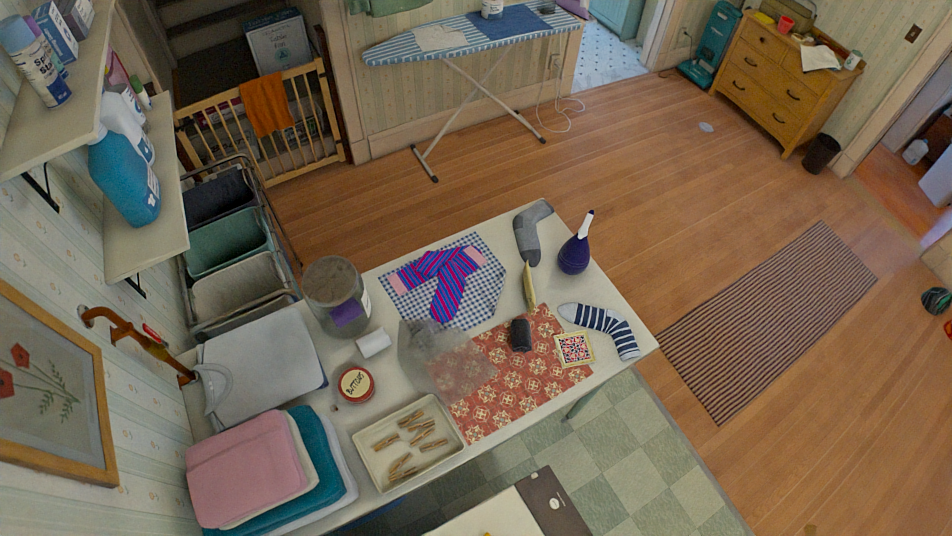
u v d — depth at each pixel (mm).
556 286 1388
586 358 1254
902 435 1981
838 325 2356
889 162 3285
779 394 2117
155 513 735
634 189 2839
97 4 979
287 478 815
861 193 3009
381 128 2730
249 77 2720
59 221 809
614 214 2714
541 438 1979
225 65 2805
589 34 3914
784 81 2838
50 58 718
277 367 1156
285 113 2292
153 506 741
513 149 2975
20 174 700
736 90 3245
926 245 2772
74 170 947
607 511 1806
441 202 2694
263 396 1105
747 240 2668
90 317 792
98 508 583
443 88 2732
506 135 3048
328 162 2727
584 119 3196
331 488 890
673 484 1872
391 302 1331
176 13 2725
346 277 1137
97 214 1012
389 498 1034
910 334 2338
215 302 1551
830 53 2586
